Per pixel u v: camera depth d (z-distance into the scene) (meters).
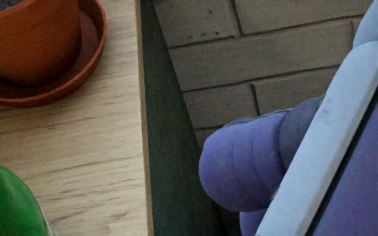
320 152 0.098
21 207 0.563
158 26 0.934
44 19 0.671
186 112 1.053
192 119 1.090
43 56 0.705
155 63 0.868
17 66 0.707
